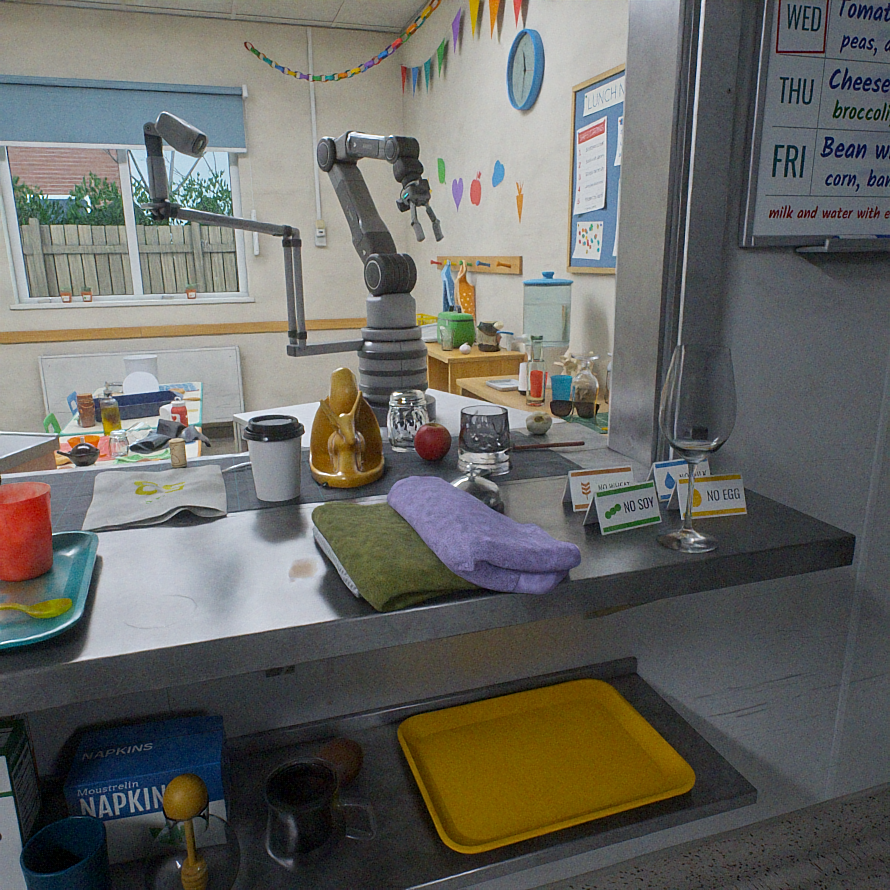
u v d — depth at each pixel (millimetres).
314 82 4610
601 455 1192
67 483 1073
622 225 1136
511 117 3177
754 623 1272
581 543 834
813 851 1469
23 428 4567
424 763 982
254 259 4752
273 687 1015
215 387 4749
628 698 1127
